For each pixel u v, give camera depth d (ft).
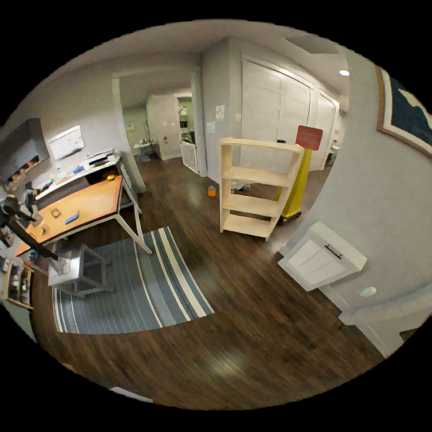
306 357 1.141
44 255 1.414
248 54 1.584
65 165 3.769
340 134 12.356
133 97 8.112
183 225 5.223
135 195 6.611
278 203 3.935
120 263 3.714
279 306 2.701
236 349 1.751
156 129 10.198
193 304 2.848
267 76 2.903
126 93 6.251
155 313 2.526
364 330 1.103
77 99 1.692
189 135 19.217
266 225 4.762
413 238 0.711
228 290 3.204
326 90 3.953
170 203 6.425
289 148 2.204
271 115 4.866
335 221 2.157
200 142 6.878
